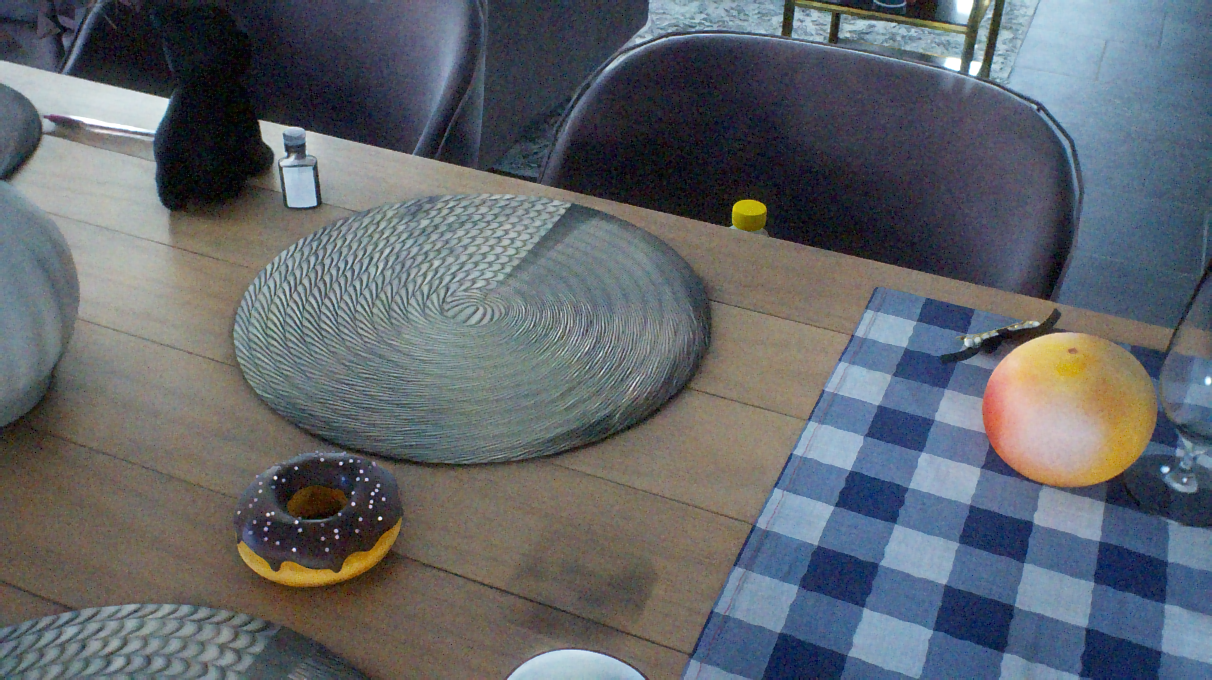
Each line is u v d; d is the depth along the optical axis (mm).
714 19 3569
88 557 794
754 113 1427
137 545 804
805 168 1422
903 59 1383
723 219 1477
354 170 1220
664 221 1153
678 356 976
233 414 913
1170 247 2626
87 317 1009
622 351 980
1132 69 3384
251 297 1030
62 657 725
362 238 1110
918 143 1365
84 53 1618
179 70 1125
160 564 790
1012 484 867
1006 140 1302
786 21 2835
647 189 1460
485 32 1523
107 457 872
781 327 1018
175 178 1121
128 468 863
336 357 965
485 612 764
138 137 1267
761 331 1013
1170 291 2488
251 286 1043
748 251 1113
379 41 1649
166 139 1120
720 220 1479
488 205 1162
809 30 3510
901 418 923
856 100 1381
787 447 896
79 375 947
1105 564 805
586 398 931
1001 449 843
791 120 1413
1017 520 838
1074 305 2440
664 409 928
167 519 823
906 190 1384
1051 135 1271
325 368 954
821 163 1413
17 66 1402
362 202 1169
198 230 1122
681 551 809
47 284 848
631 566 798
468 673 726
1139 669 737
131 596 768
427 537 815
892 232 1404
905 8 2773
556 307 1028
